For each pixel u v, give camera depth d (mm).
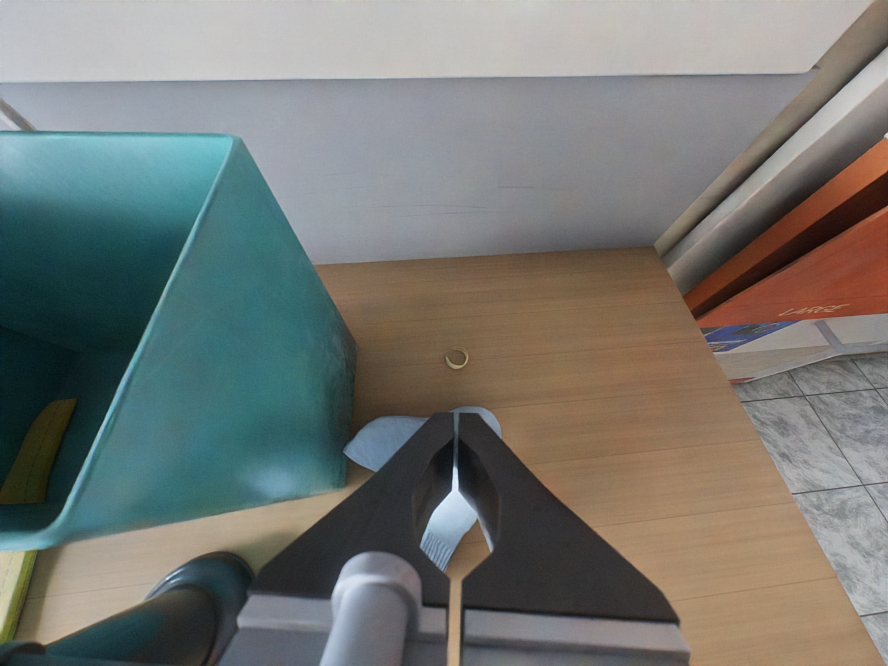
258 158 198
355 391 242
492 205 253
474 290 292
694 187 257
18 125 96
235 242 94
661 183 250
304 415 144
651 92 186
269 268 115
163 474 67
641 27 149
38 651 58
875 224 216
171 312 70
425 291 289
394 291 288
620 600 57
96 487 53
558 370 256
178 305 72
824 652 179
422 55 151
